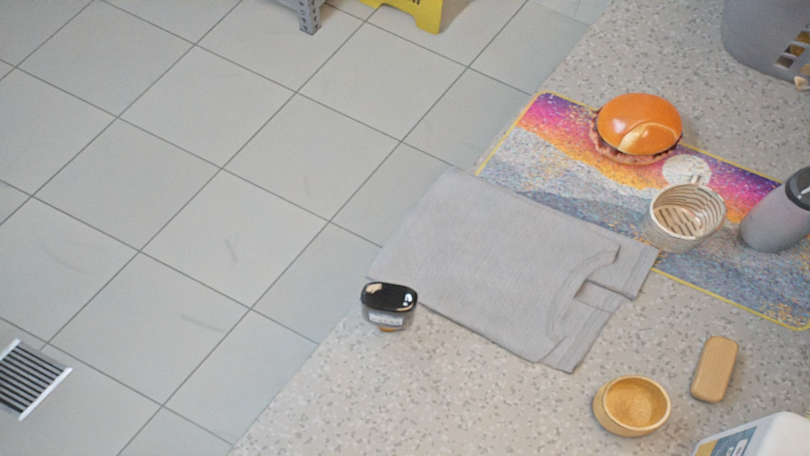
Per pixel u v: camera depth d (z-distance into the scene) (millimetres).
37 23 2506
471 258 1264
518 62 2468
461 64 2464
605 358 1218
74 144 2353
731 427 1182
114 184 2307
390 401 1192
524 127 1361
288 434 1173
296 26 2512
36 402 2075
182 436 2048
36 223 2261
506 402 1192
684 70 1407
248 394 2088
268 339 2141
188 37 2493
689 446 1172
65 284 2196
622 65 1411
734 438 1015
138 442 2043
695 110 1378
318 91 2426
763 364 1217
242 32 2502
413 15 2478
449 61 2468
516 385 1202
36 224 2260
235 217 2271
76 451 2035
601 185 1322
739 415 1189
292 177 2319
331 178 2319
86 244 2239
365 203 2290
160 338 2141
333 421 1180
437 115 2398
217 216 2272
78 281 2199
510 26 2516
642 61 1414
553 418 1184
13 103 2402
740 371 1212
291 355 2126
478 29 2512
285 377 2104
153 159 2337
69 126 2375
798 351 1224
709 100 1385
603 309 1233
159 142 2358
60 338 2140
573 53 1419
